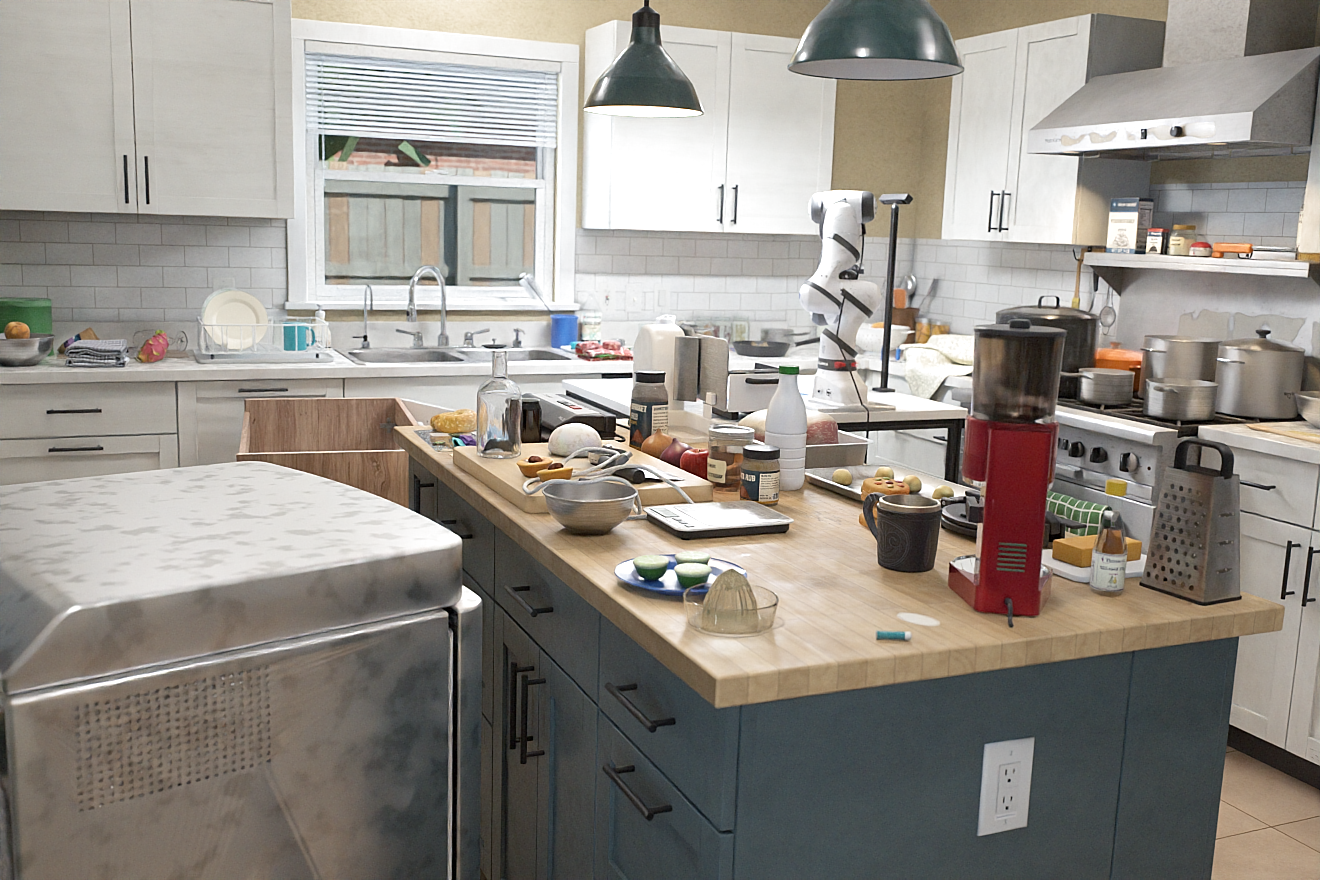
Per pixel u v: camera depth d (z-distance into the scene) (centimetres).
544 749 211.3
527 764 220.7
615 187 479.6
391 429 421.5
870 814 156.9
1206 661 176.4
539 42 490.3
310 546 169.4
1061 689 166.2
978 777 163.0
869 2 177.4
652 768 167.5
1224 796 324.1
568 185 504.8
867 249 567.5
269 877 160.5
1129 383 385.7
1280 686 329.0
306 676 159.7
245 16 418.2
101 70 403.9
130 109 408.4
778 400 241.1
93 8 400.0
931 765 159.5
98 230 440.3
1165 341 394.4
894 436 490.2
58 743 140.5
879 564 190.4
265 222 462.0
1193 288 416.6
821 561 192.1
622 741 177.4
